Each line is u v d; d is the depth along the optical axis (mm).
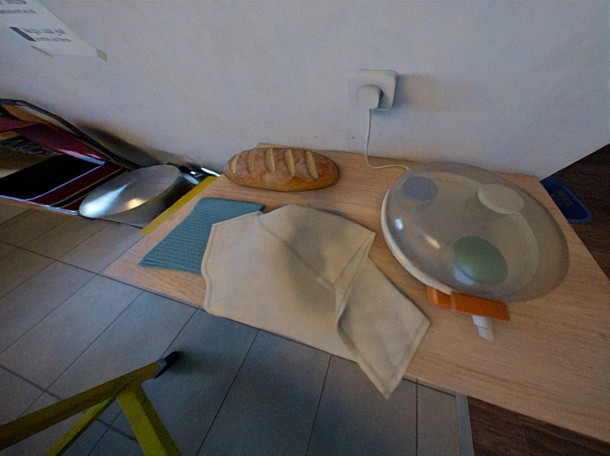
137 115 599
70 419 579
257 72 349
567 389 189
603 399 184
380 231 329
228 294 251
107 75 453
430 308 243
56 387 630
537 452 520
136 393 518
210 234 325
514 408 181
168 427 564
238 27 283
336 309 235
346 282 261
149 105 531
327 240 300
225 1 256
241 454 527
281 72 338
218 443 541
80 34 360
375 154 504
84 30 350
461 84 287
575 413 178
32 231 1099
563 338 218
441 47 249
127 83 464
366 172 451
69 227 1115
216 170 927
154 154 916
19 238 1065
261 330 734
